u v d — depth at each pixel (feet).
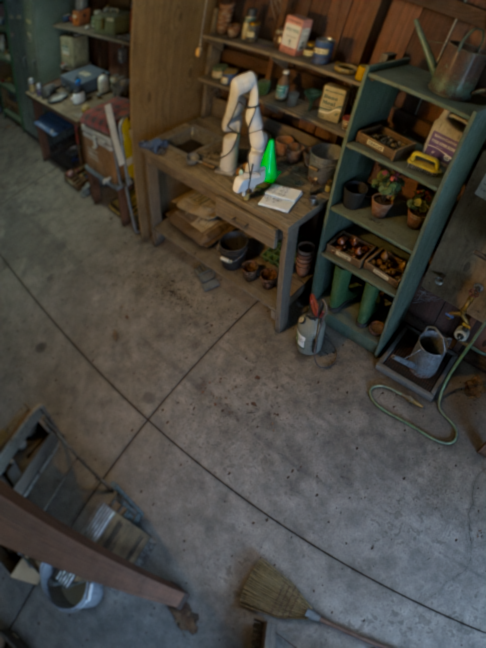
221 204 6.011
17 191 6.287
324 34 5.585
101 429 5.443
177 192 7.977
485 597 6.988
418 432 8.324
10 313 5.131
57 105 5.425
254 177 5.522
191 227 7.486
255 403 7.198
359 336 8.649
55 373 5.327
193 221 7.584
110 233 7.376
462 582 6.998
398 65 5.267
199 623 4.746
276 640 5.181
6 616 2.841
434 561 7.030
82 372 5.678
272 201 6.167
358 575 6.368
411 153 6.073
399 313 8.511
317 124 6.087
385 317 8.973
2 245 5.511
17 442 2.931
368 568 6.505
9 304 5.181
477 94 5.543
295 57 5.348
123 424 5.725
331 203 6.516
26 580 3.201
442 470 8.084
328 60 5.432
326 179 6.797
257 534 6.007
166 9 4.090
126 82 6.483
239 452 6.596
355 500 7.078
